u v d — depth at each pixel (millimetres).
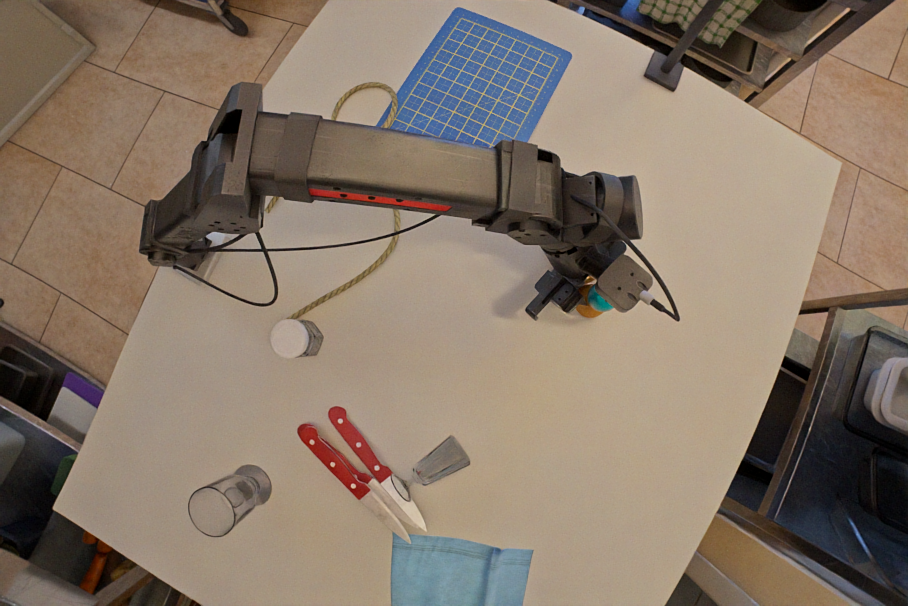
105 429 605
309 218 638
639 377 614
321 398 612
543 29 670
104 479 597
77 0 1576
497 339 620
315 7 1558
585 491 598
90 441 603
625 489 598
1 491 866
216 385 613
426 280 628
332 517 595
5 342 1246
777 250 633
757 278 628
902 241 1461
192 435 606
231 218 315
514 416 609
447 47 663
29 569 540
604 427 607
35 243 1465
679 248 633
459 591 581
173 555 586
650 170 645
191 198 321
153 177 1488
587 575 585
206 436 606
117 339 1426
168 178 1487
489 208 342
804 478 868
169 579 581
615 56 666
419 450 605
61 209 1479
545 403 611
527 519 595
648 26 1170
